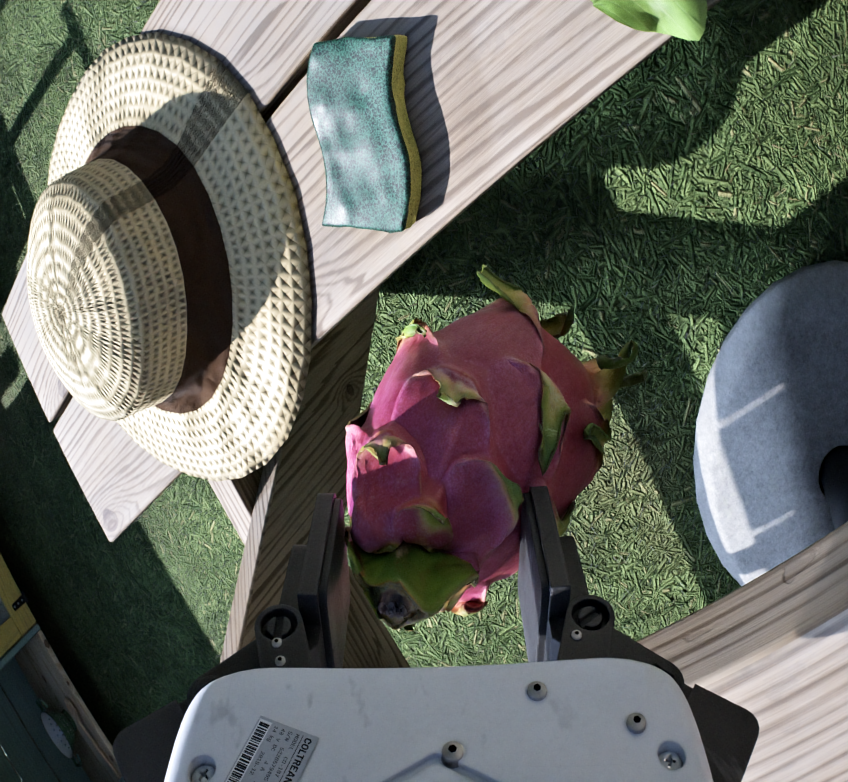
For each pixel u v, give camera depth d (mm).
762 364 738
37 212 456
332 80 416
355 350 849
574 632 140
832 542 160
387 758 99
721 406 782
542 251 867
